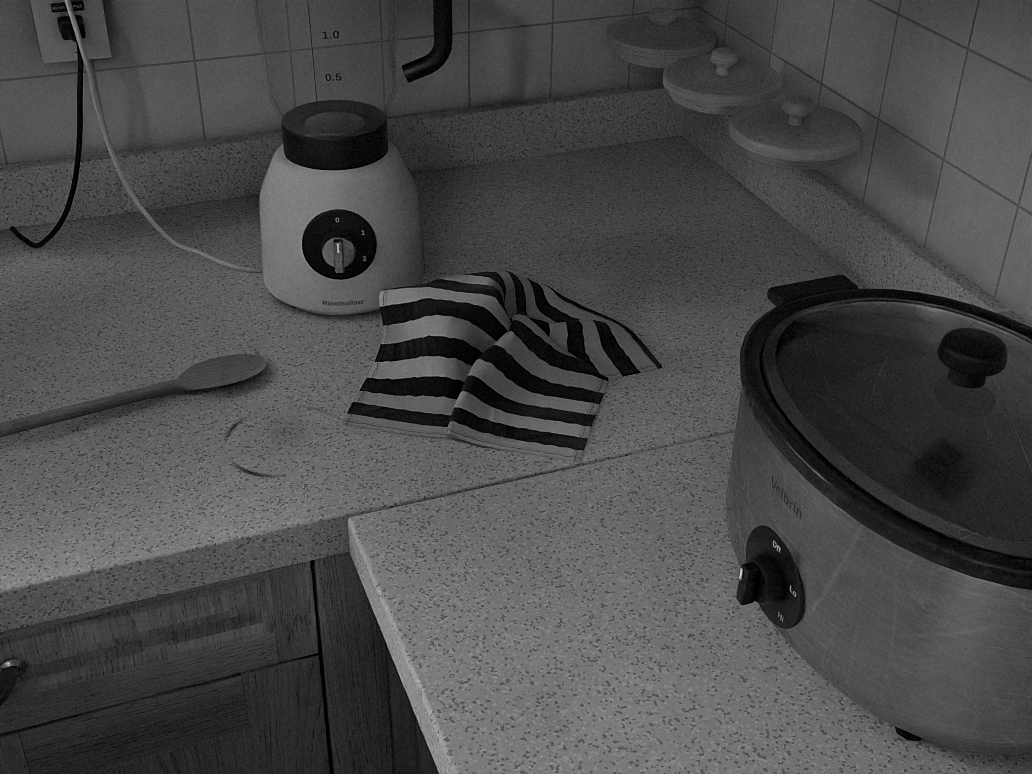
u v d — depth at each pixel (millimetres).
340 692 1187
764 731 846
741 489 910
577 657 900
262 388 1178
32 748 1090
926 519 753
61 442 1104
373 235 1233
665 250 1419
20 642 1036
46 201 1435
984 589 734
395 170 1253
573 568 977
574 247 1422
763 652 906
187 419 1135
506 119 1586
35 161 1423
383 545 996
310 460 1087
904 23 1244
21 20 1341
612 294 1334
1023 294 1158
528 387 1175
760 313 1306
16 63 1362
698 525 1022
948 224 1237
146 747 1136
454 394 1154
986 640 752
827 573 813
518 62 1569
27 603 962
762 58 1498
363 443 1108
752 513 891
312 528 1022
